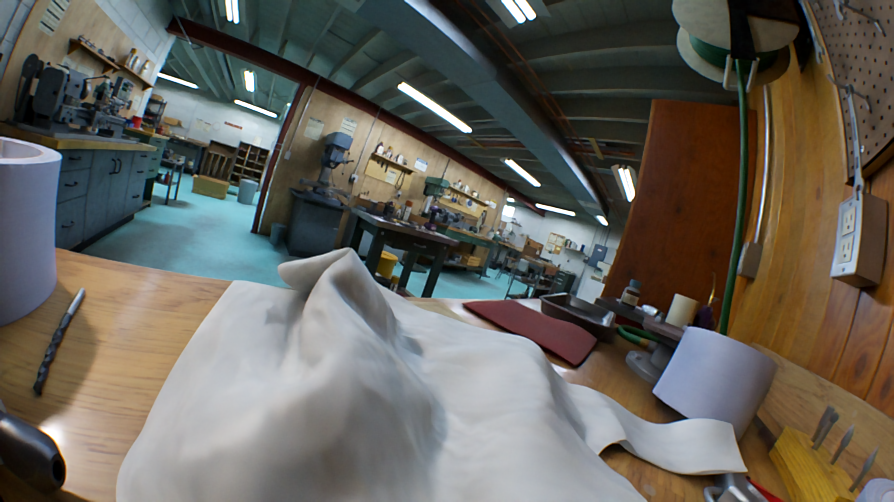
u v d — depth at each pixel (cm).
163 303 10.5
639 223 95.6
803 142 25.0
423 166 433.7
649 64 126.8
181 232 184.4
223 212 312.0
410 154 410.1
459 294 368.0
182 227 195.5
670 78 117.1
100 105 64.5
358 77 310.7
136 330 7.5
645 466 10.3
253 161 625.1
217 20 155.2
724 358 13.1
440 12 122.8
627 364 29.4
